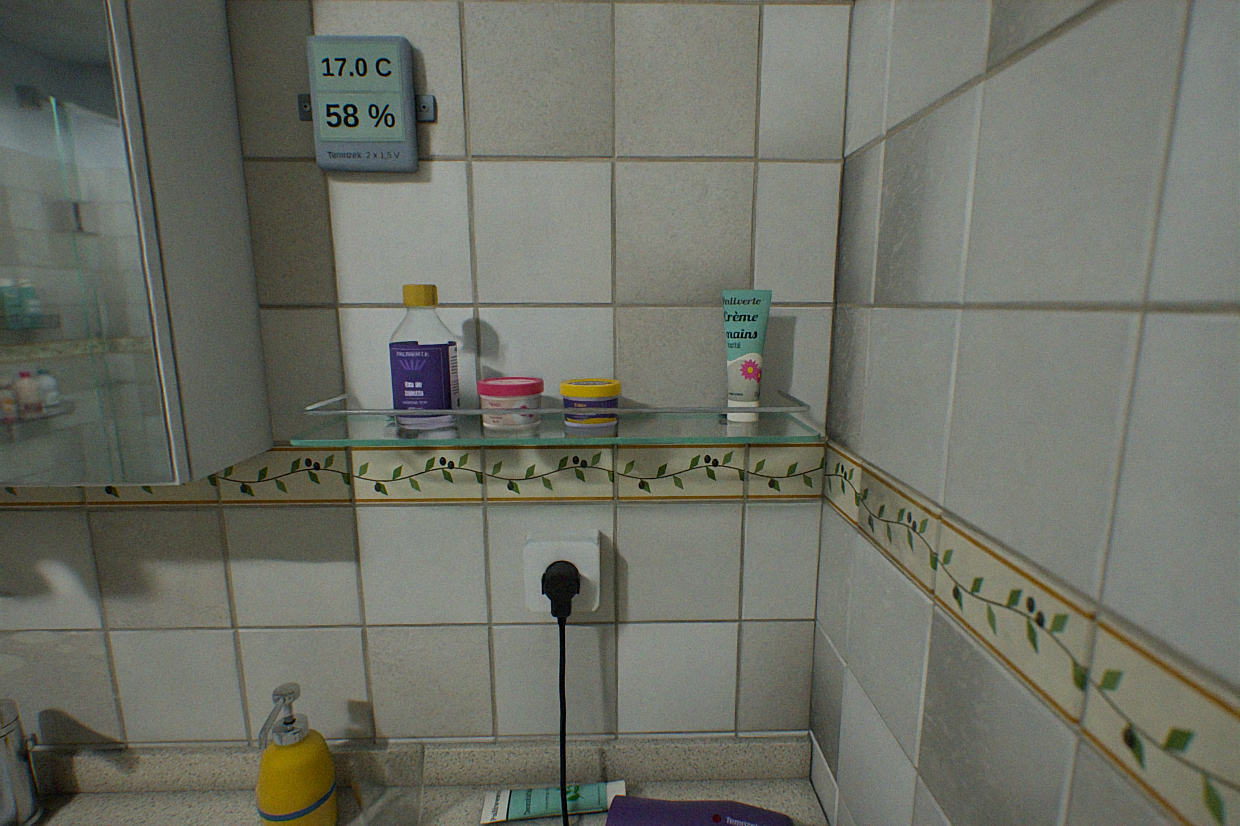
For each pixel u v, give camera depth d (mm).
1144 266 286
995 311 396
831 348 684
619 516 710
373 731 757
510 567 719
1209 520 254
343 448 688
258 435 653
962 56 430
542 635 736
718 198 649
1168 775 274
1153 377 280
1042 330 351
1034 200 358
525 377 640
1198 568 259
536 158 640
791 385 687
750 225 655
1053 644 344
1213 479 253
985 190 404
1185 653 265
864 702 604
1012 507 379
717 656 747
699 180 645
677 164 642
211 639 726
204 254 568
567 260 657
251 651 731
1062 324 336
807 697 760
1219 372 250
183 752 742
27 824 692
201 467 562
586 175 641
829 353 682
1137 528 289
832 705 692
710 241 657
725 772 760
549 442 565
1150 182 281
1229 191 245
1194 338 260
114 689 737
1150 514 282
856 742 624
